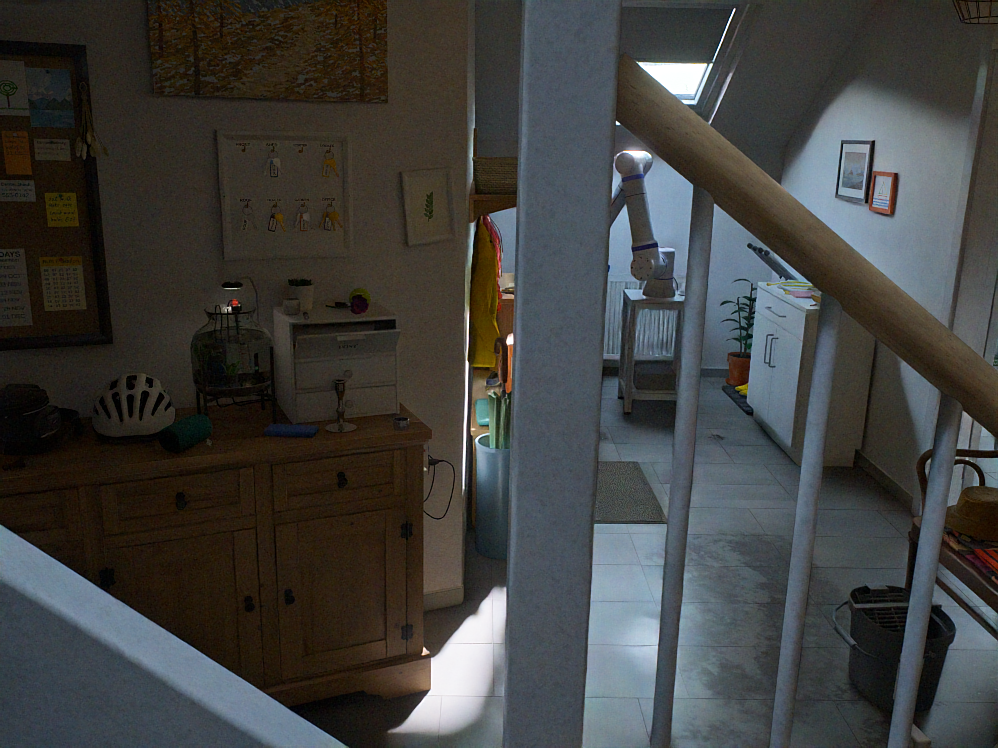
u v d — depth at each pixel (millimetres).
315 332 2833
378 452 2588
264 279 2781
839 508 4300
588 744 2598
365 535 2643
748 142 6141
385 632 2751
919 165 4286
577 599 783
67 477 2254
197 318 2731
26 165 2440
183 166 2611
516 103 5725
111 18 2450
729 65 5452
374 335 2616
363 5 2666
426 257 2972
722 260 6381
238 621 2545
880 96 4719
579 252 706
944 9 4083
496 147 6160
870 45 4853
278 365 2766
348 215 2819
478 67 5372
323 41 2647
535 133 682
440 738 2609
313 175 2754
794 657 827
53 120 2440
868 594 2947
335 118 2747
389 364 2709
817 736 2656
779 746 852
